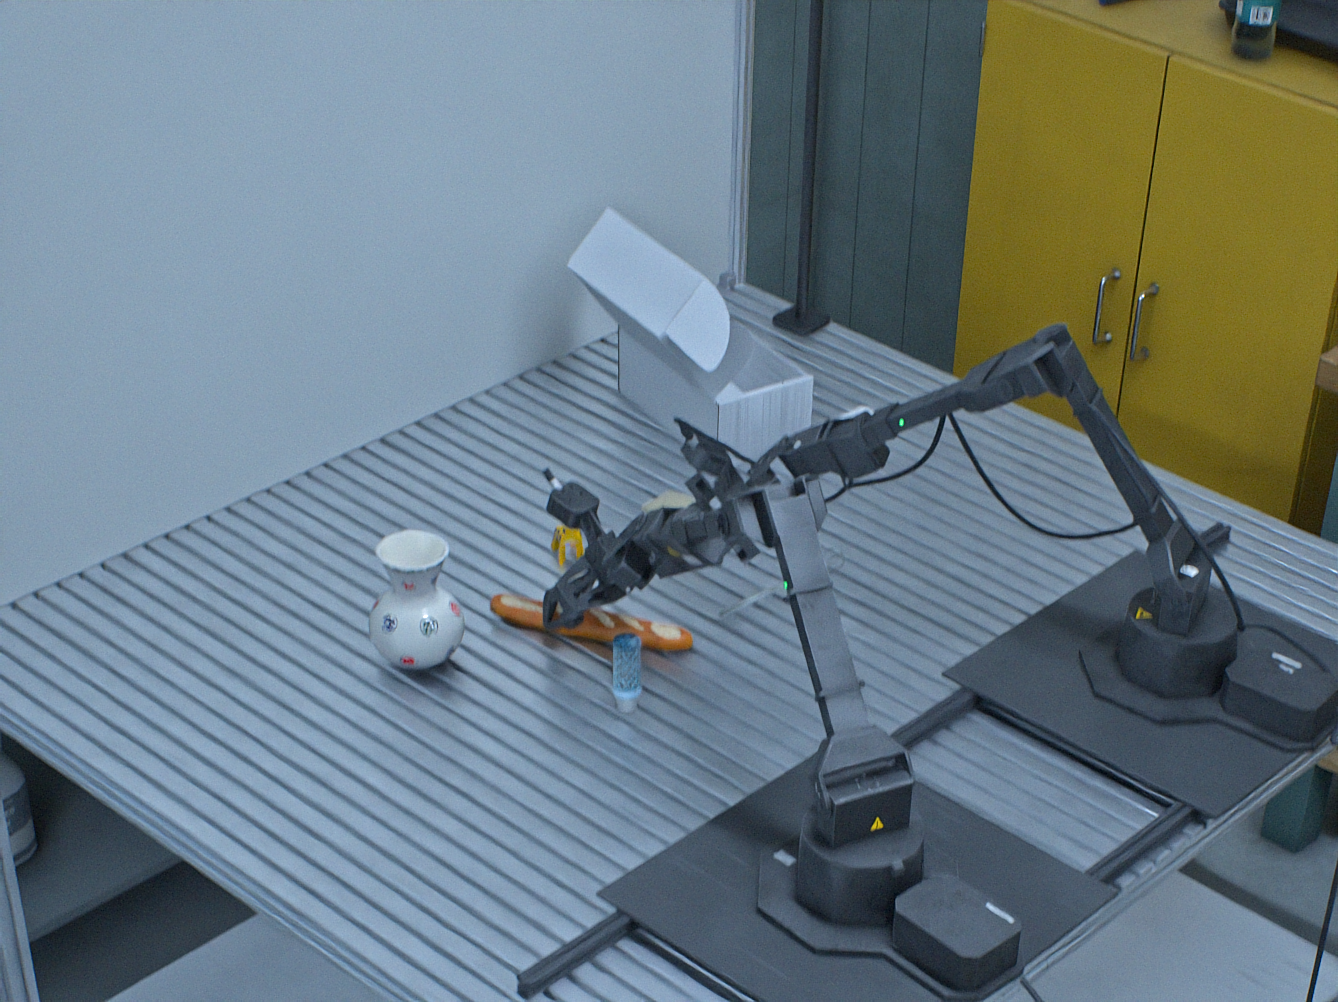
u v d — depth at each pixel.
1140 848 2.672
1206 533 3.180
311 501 3.201
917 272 4.826
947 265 4.766
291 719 2.832
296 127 3.004
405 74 3.095
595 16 3.294
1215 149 3.755
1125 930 3.536
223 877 2.679
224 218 2.982
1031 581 3.124
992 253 4.136
